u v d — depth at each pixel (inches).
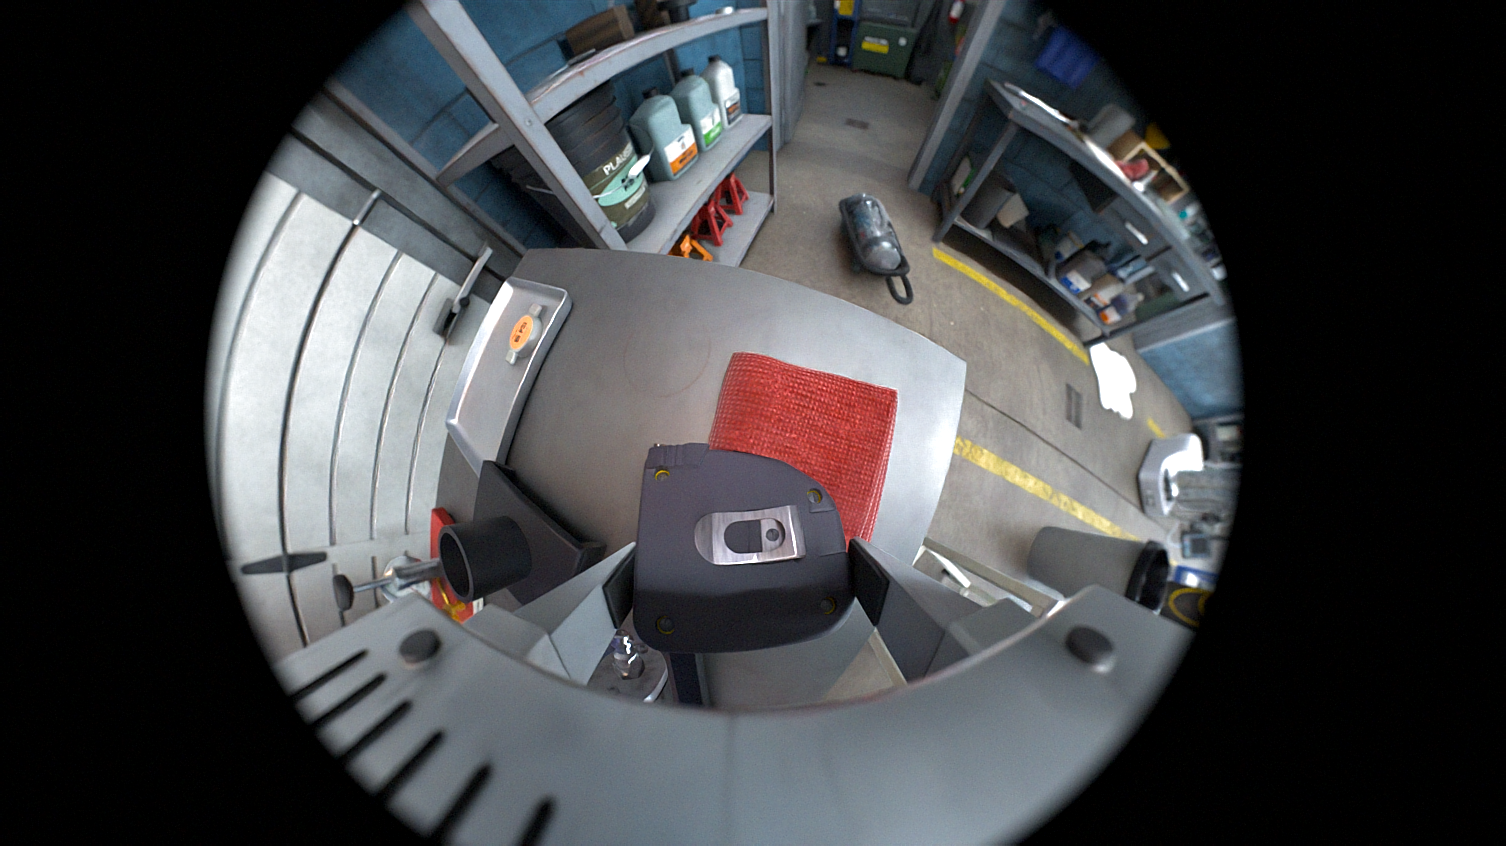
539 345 8.58
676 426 8.00
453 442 10.05
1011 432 33.34
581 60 8.01
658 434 8.05
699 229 44.39
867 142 50.89
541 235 22.50
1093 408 27.44
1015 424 33.33
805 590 2.93
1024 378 33.98
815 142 53.16
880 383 7.24
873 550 2.96
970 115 18.97
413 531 14.66
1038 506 29.05
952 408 6.68
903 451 6.81
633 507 7.80
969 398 36.41
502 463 8.67
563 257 10.45
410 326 11.82
